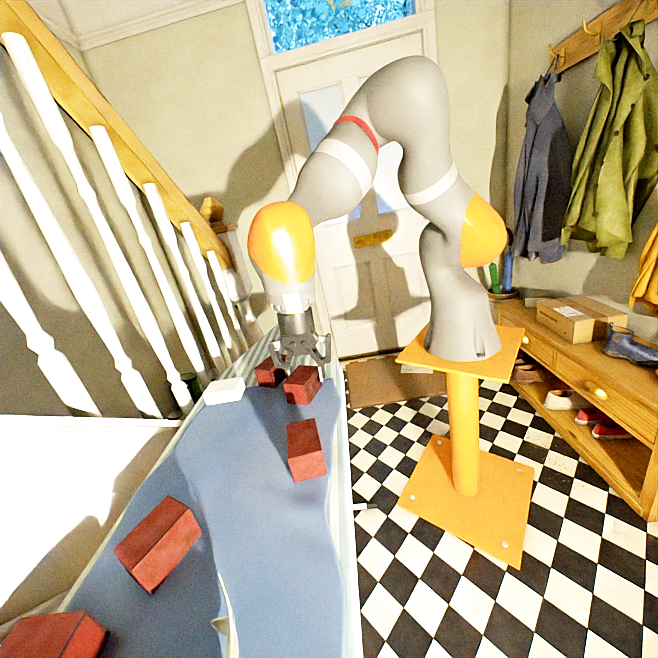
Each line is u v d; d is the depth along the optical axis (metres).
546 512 1.101
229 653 0.259
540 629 0.832
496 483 1.228
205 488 0.462
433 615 0.905
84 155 1.631
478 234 0.740
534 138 1.419
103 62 1.766
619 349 1.089
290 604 0.303
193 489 0.465
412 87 0.524
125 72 1.782
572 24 1.263
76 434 0.437
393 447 1.524
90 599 0.346
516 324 1.593
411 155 0.629
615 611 0.834
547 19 1.384
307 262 0.538
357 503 1.286
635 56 0.963
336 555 0.336
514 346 0.915
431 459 1.398
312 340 0.606
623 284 1.252
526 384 1.659
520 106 1.675
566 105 1.368
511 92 1.728
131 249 1.860
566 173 1.339
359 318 2.365
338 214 0.599
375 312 2.335
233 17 1.669
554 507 1.111
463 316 0.869
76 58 1.703
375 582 1.012
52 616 0.292
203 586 0.335
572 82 1.315
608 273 1.313
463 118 1.818
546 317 1.392
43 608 0.352
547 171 1.424
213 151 1.929
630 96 0.985
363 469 1.440
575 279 1.509
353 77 1.757
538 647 0.803
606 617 0.827
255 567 0.342
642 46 0.949
